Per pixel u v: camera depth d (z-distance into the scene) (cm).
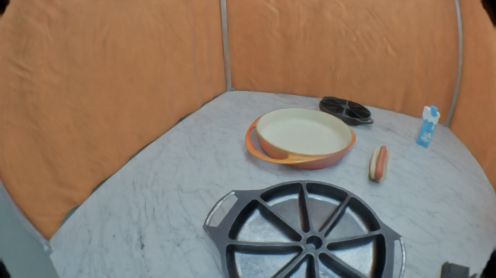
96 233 20.1
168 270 17.5
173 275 16.9
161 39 43.2
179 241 22.0
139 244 20.5
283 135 47.1
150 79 43.4
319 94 76.6
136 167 37.7
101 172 32.0
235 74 87.4
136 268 16.7
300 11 59.6
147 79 42.4
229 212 23.8
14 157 8.7
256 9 65.2
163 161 39.8
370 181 29.8
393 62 53.8
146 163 39.1
